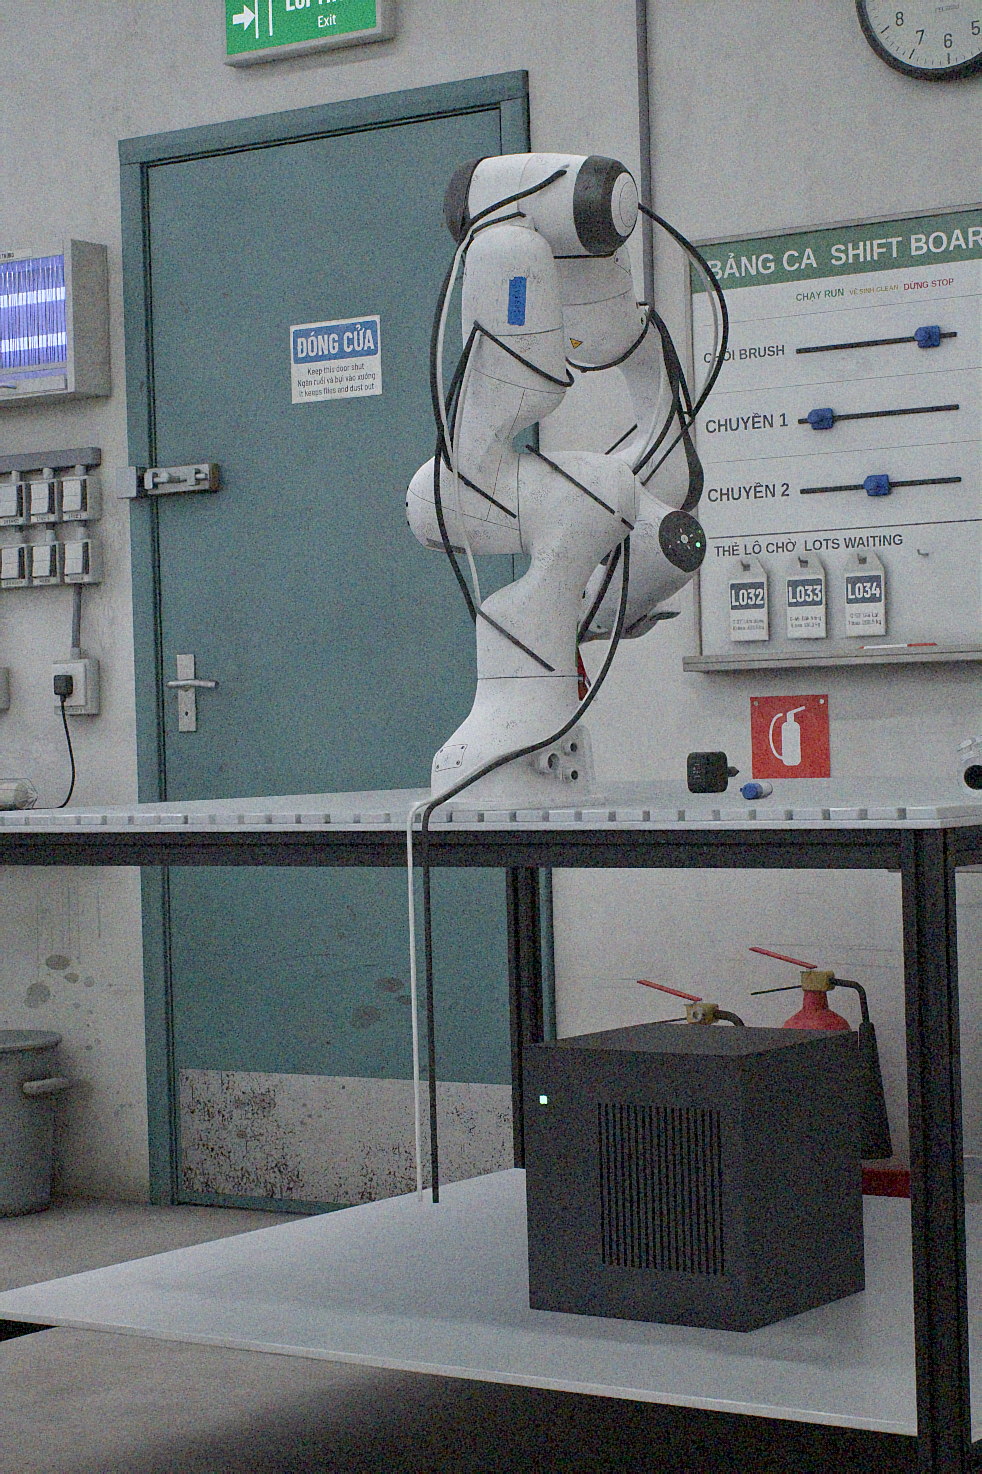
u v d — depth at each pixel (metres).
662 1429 3.826
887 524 4.896
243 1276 3.735
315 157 5.546
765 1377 3.074
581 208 3.141
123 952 5.849
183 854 3.329
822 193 4.966
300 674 5.588
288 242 5.585
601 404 5.214
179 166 5.727
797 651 4.993
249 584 5.652
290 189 5.580
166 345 5.754
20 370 5.824
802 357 4.977
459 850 3.116
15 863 3.481
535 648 3.186
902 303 4.873
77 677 5.842
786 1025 4.842
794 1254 3.389
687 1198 3.341
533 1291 3.467
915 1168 2.802
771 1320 3.343
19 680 5.988
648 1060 3.368
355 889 5.526
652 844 2.977
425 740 5.432
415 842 3.139
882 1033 4.934
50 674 5.941
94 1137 5.900
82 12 5.862
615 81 5.186
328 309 5.536
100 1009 5.885
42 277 5.917
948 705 4.857
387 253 5.458
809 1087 3.427
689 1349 3.222
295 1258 3.853
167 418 5.756
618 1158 3.394
